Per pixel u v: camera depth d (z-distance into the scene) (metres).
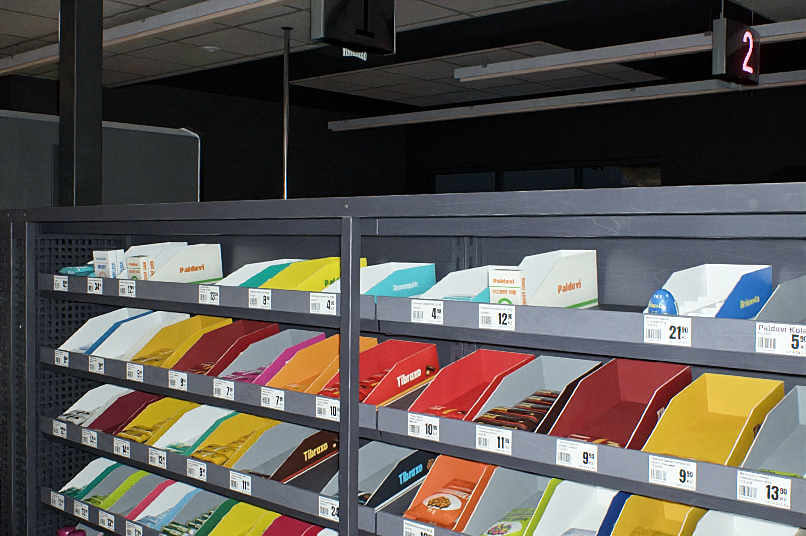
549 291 1.545
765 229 1.209
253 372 2.030
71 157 2.951
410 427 1.631
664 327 1.300
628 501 1.481
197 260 2.337
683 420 1.459
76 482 2.570
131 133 3.213
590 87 7.738
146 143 3.258
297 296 1.816
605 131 8.506
